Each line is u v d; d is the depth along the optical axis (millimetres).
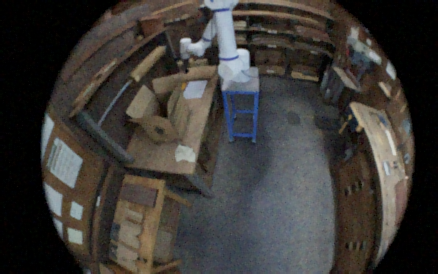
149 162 996
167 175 1678
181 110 1017
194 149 1006
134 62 1003
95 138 724
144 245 781
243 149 1961
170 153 1013
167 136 1003
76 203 528
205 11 1897
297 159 1798
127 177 1067
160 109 1134
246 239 1403
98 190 771
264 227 1446
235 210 1581
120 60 676
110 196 893
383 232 455
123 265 681
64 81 330
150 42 1123
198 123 1123
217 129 1936
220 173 1826
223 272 1231
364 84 1277
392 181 621
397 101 615
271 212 1520
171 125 894
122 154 894
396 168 655
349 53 933
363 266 513
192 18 2008
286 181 1675
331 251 1143
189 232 1495
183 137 1071
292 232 1369
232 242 1402
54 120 335
